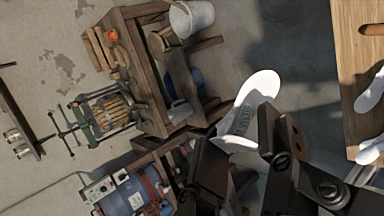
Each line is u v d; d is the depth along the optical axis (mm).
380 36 331
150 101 1528
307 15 1125
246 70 1576
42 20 1594
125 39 1398
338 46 378
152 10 1498
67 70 1709
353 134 421
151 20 1963
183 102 1627
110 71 1899
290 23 1206
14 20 1504
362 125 402
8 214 1562
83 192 1388
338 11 357
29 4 1545
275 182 98
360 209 76
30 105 1590
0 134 1505
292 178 94
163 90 2209
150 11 1490
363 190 78
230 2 1437
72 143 1767
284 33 1254
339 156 1320
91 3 1771
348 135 429
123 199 1570
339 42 374
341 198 80
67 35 1691
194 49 1469
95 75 1831
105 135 1913
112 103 1533
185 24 1643
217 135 177
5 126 1517
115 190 1585
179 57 1422
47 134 1663
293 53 1264
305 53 1213
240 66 1602
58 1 1642
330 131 1296
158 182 1708
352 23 350
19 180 1585
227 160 175
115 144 1969
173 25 1600
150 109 1574
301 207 106
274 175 101
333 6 359
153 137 2064
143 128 1875
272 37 1320
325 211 1579
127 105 1560
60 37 1666
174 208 1827
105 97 1890
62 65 1687
